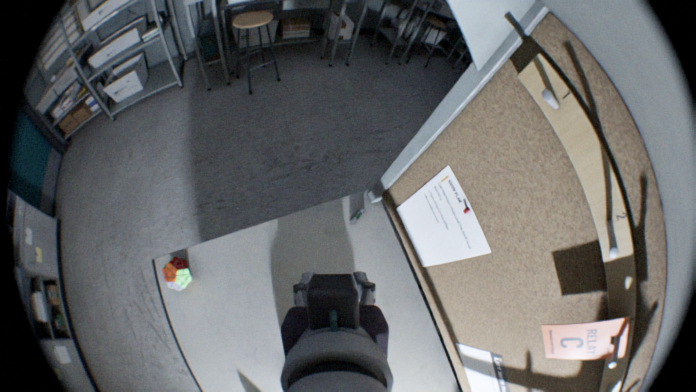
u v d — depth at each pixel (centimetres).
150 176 116.7
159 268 38.7
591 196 11.8
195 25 132.0
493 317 28.5
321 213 56.0
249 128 152.3
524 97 16.8
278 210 136.6
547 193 17.5
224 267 44.7
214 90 157.1
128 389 44.5
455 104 25.1
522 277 22.5
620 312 7.2
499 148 22.2
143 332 76.7
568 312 15.1
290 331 8.6
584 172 12.1
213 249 45.4
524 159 19.4
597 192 11.1
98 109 97.6
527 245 21.3
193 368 31.8
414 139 35.5
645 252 5.8
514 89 17.5
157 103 137.2
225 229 122.8
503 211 24.0
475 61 17.9
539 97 14.4
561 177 15.5
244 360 37.3
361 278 18.3
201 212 121.6
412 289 54.3
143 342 73.3
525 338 21.8
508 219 23.5
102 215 90.4
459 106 24.7
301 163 152.6
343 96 186.9
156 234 105.9
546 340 14.9
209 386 31.0
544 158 16.9
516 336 23.6
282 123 160.9
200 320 37.9
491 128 22.3
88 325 49.1
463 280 34.5
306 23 177.4
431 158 34.5
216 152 138.7
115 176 104.5
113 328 64.3
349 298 8.4
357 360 6.7
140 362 64.5
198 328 36.9
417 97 213.7
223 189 131.3
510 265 24.3
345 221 56.8
